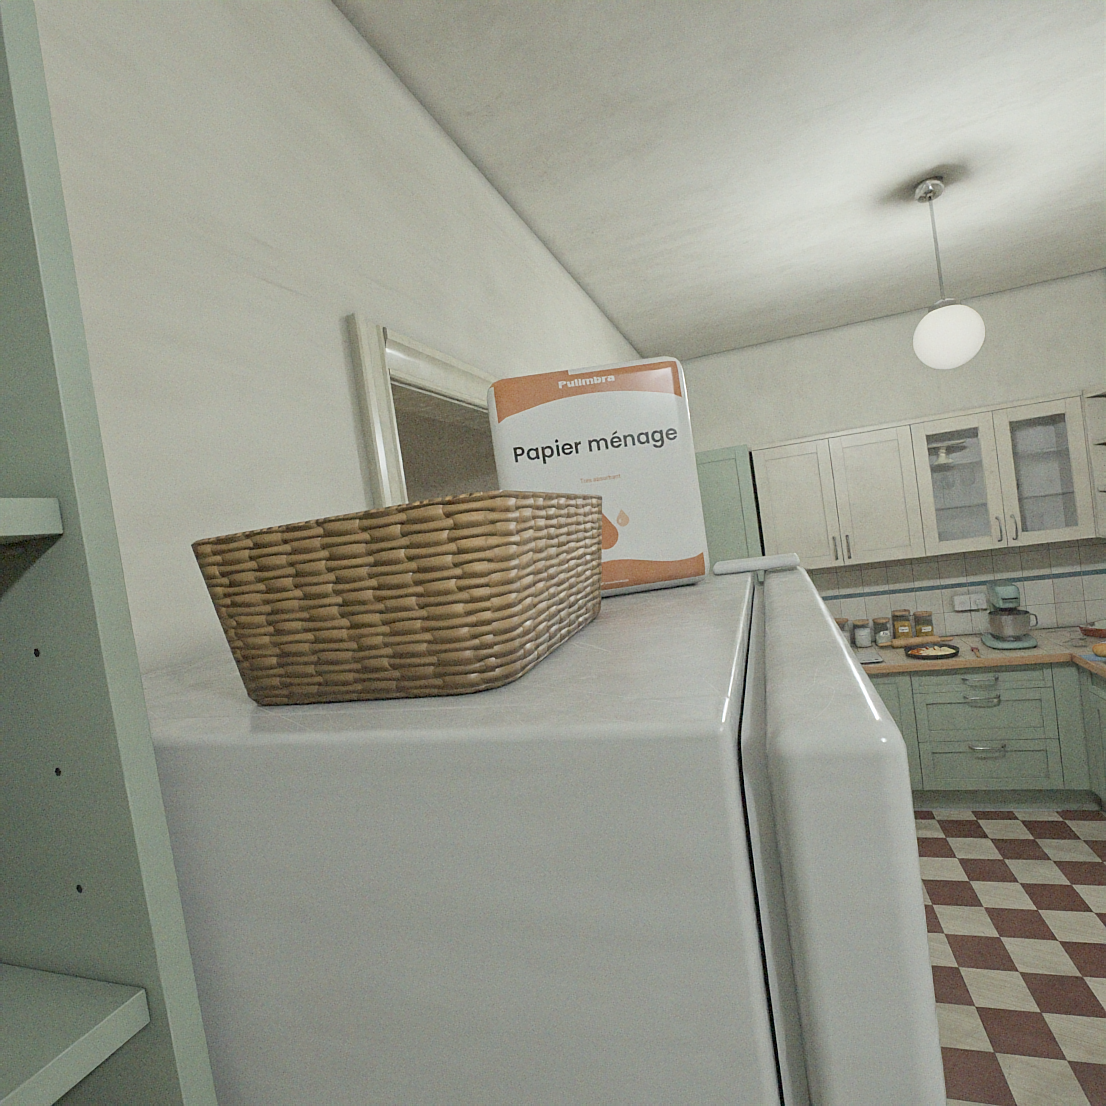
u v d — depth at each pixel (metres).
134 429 0.672
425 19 1.211
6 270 0.308
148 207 0.721
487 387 1.575
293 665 0.378
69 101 0.645
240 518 0.797
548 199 1.957
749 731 0.277
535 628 0.390
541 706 0.308
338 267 1.063
